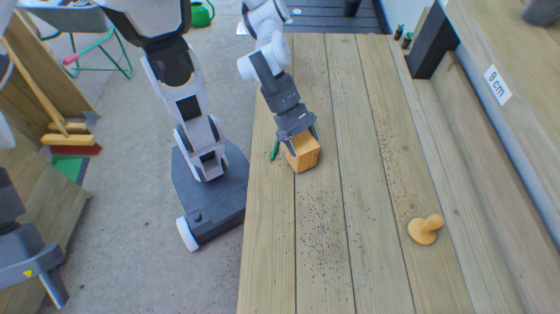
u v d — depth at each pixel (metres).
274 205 0.777
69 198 1.540
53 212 1.436
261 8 0.805
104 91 2.253
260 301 0.644
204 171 1.393
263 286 0.662
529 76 0.441
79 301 1.419
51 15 1.897
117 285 1.462
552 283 0.577
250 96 2.244
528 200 0.652
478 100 0.832
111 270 1.502
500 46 0.484
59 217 1.473
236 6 2.989
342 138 0.910
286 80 0.665
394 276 0.678
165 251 1.562
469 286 0.668
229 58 2.505
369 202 0.786
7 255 0.341
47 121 1.943
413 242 0.725
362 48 1.177
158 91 0.948
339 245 0.718
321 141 0.902
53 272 0.376
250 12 0.824
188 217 1.452
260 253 0.704
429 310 0.639
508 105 0.431
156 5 0.699
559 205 0.349
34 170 1.316
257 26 0.823
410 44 1.197
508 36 0.501
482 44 0.490
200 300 1.429
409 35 1.142
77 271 1.497
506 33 0.506
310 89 1.035
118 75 2.360
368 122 0.950
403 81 1.067
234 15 2.897
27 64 1.681
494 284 0.671
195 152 1.269
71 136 1.831
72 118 2.090
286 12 0.814
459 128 0.889
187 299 1.430
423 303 0.646
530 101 0.411
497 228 0.725
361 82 1.060
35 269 0.352
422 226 0.707
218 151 1.309
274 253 0.704
